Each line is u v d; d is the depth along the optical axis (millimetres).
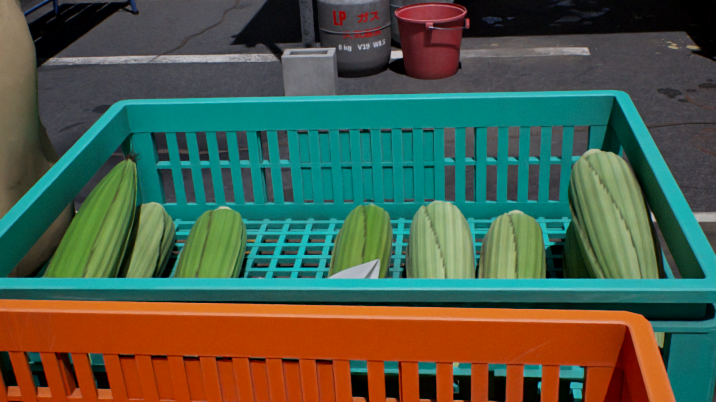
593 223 683
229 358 553
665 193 650
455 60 3408
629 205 685
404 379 541
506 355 524
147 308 544
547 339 516
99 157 825
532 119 862
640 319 506
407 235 892
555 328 512
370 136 887
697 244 579
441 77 3403
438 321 518
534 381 576
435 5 3507
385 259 769
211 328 540
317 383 551
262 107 881
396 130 880
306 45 3265
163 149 2900
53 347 560
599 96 845
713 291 531
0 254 643
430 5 3510
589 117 856
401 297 553
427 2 3654
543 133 868
